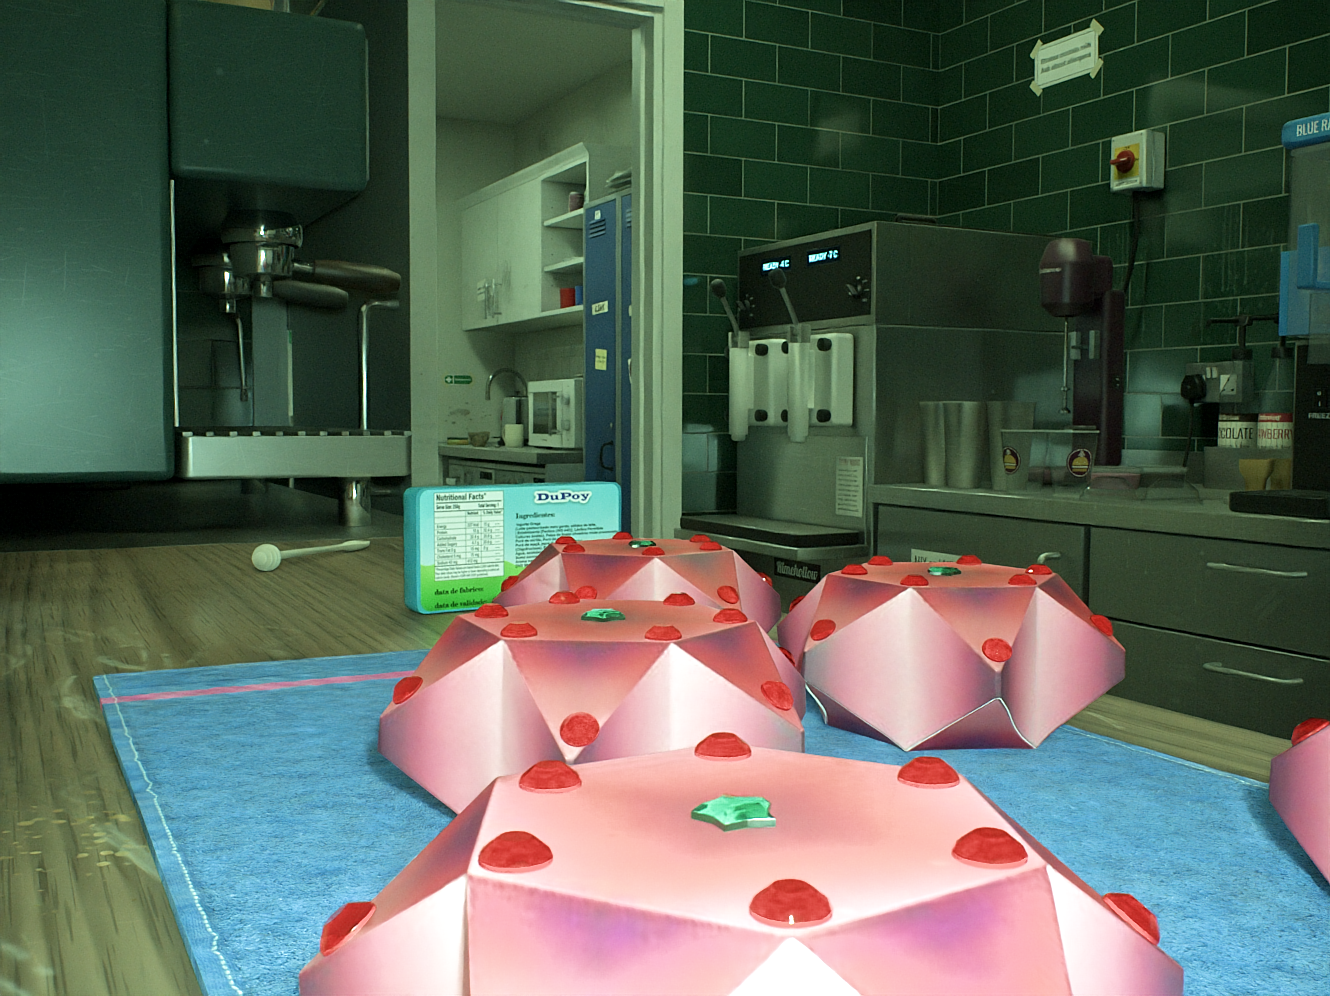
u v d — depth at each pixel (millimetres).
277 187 1344
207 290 1735
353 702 527
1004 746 454
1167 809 386
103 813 393
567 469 4677
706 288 3257
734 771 214
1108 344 2750
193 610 803
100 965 284
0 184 1209
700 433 3275
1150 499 2262
